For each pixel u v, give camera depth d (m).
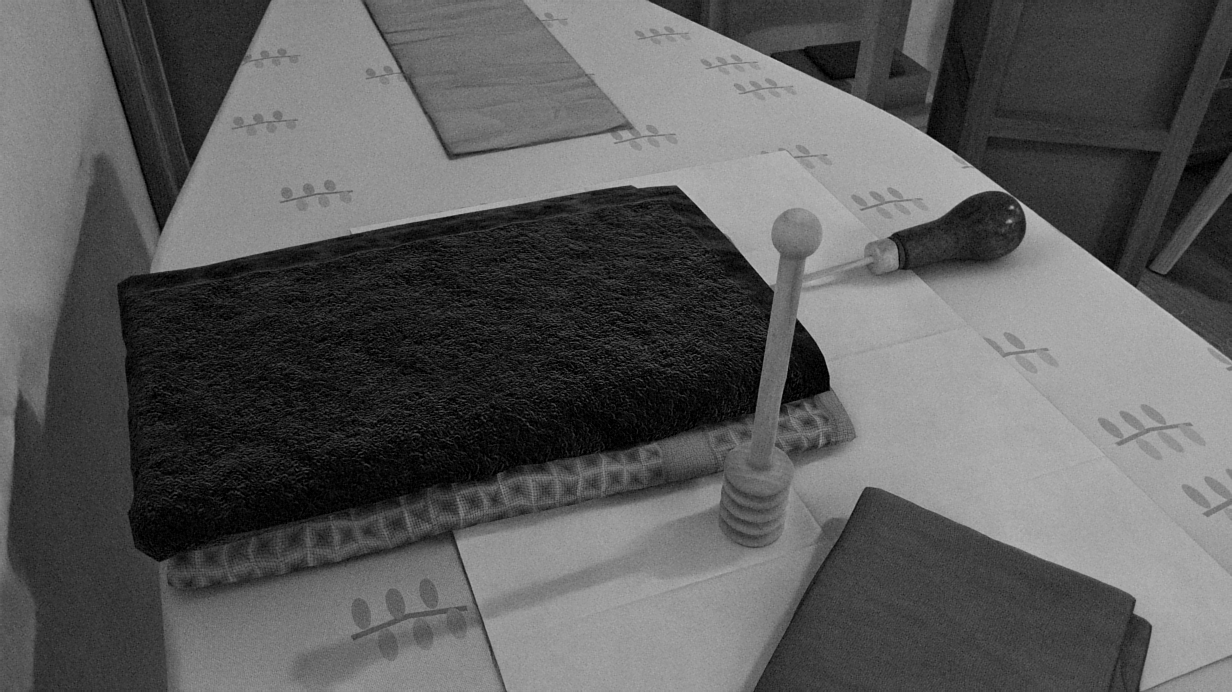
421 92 0.547
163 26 1.654
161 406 0.315
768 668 0.270
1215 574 0.304
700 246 0.386
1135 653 0.276
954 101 1.323
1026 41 1.200
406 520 0.303
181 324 0.347
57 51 0.664
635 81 0.564
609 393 0.324
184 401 0.316
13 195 0.445
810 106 0.544
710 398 0.330
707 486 0.329
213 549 0.293
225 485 0.288
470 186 0.473
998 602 0.284
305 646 0.281
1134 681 0.270
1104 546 0.312
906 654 0.271
